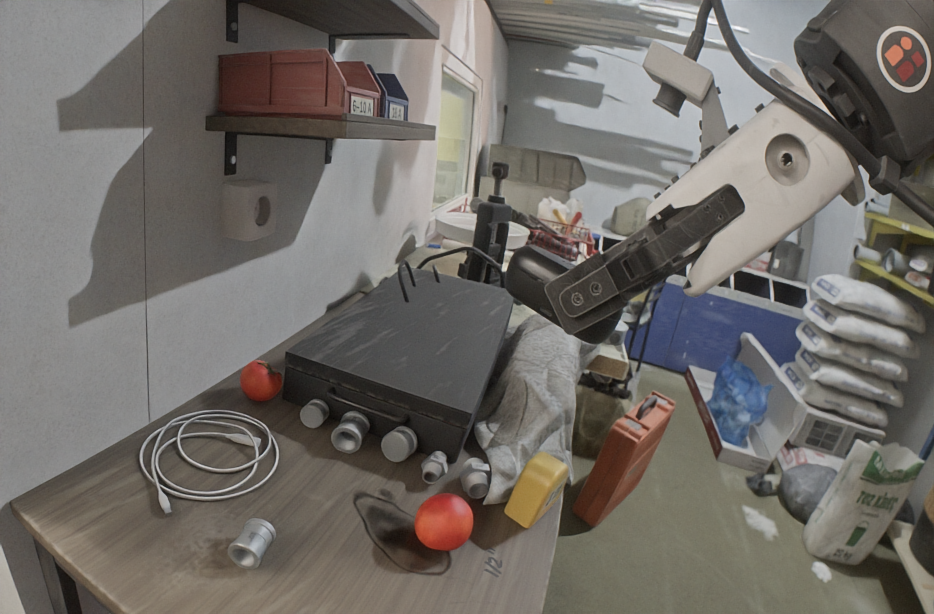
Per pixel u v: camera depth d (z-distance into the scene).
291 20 0.641
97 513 0.442
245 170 0.632
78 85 0.416
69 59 0.401
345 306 0.959
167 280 0.566
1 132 0.373
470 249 0.910
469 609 0.301
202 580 0.365
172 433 0.573
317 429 0.572
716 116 0.127
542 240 1.250
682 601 0.785
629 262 0.159
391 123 0.532
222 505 0.454
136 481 0.490
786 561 0.669
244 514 0.441
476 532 0.382
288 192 0.728
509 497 0.407
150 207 0.519
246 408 0.623
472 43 1.676
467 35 1.582
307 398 0.610
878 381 0.665
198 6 0.500
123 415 0.561
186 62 0.508
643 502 1.233
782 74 0.089
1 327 0.414
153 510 0.448
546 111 2.700
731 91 1.682
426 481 0.456
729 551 0.854
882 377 0.641
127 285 0.520
